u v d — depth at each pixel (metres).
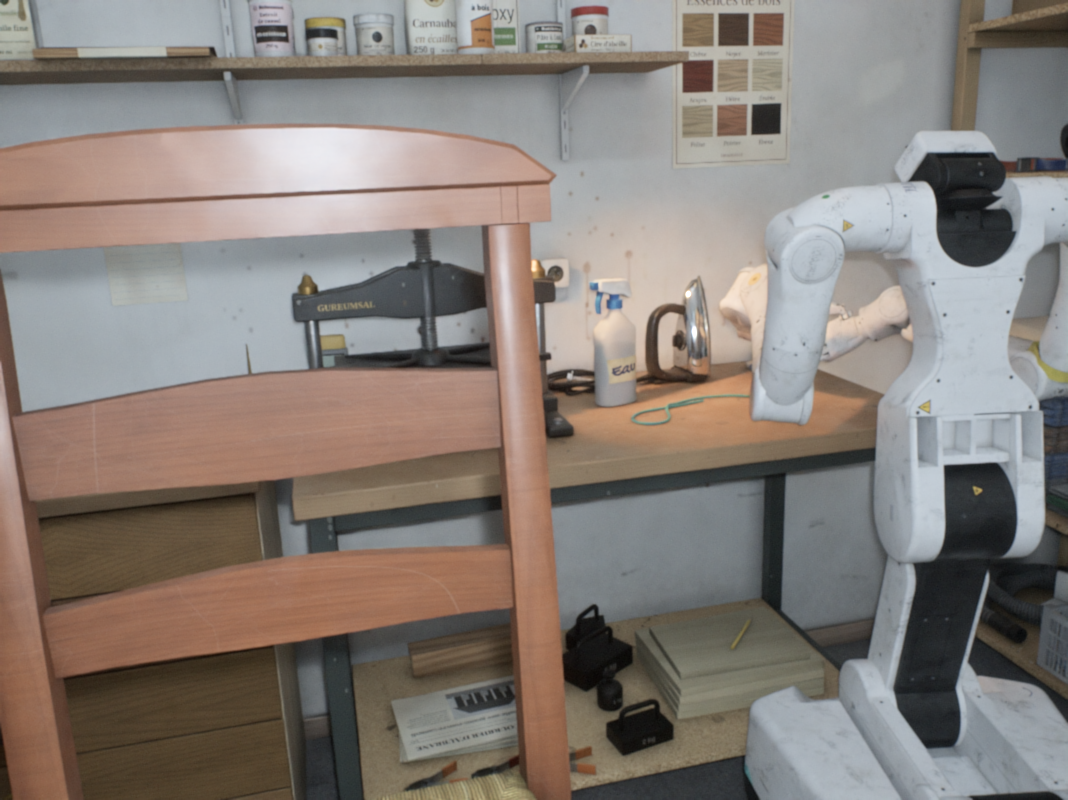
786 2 2.038
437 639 2.106
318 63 1.618
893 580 1.468
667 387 1.983
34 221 0.520
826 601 2.470
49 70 1.519
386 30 1.751
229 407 0.583
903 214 1.269
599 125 2.003
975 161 1.296
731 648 1.962
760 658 1.924
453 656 2.071
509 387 0.601
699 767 2.025
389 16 1.751
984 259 1.290
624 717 1.832
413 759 1.756
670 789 1.958
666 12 1.979
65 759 0.570
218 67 1.581
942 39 2.154
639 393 1.942
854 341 1.875
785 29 2.053
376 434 0.609
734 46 2.034
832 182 2.174
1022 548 1.330
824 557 2.433
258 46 1.623
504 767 1.736
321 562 0.606
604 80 1.982
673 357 2.062
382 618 0.625
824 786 1.401
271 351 1.947
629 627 2.250
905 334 1.772
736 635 2.020
